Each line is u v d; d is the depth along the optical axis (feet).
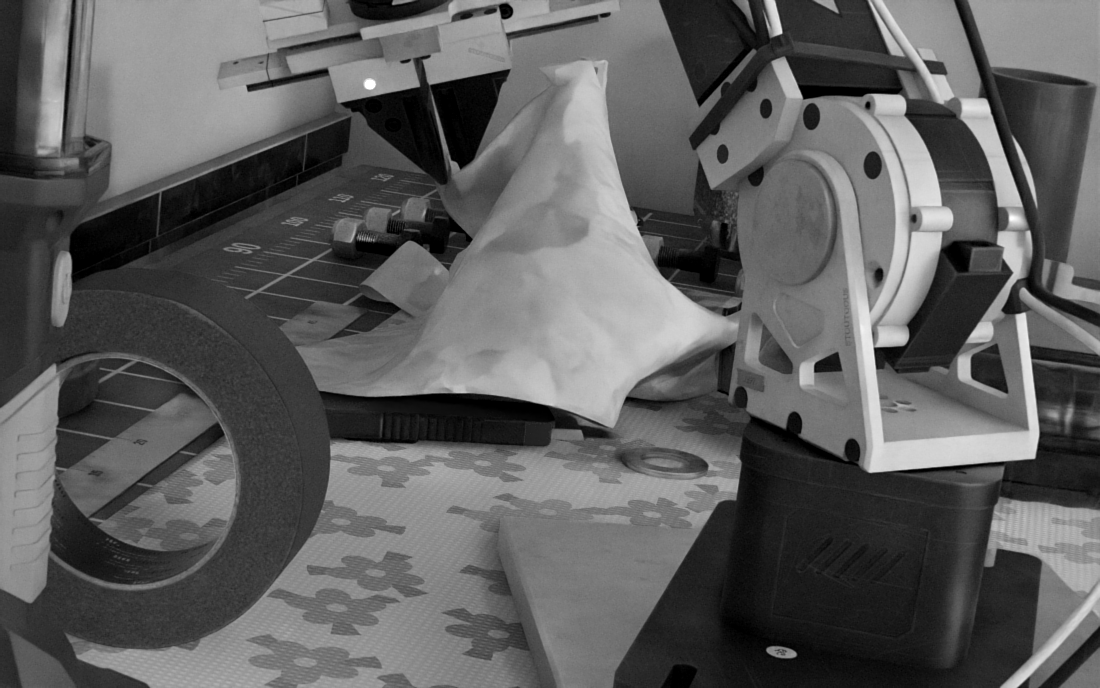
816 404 2.450
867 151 2.402
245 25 4.938
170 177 4.607
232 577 2.420
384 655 2.533
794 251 2.457
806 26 2.599
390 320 4.047
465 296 3.371
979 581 2.468
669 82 5.507
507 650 2.592
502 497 3.138
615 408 3.330
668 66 5.499
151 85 4.455
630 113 5.543
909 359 2.471
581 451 3.398
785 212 2.468
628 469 3.337
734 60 2.562
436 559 2.861
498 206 3.497
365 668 2.490
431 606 2.699
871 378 2.393
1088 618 2.778
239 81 3.722
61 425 3.227
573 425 3.356
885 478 2.418
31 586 2.059
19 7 1.910
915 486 2.412
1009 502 3.402
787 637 2.485
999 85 4.837
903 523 2.427
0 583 2.035
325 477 2.484
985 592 2.728
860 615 2.462
